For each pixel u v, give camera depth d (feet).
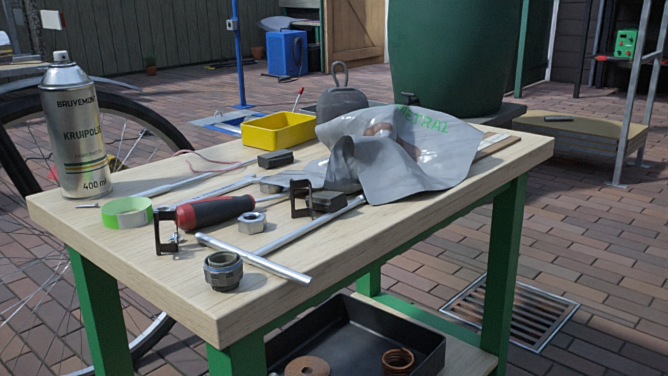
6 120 3.351
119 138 11.019
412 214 2.251
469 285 5.591
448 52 6.797
